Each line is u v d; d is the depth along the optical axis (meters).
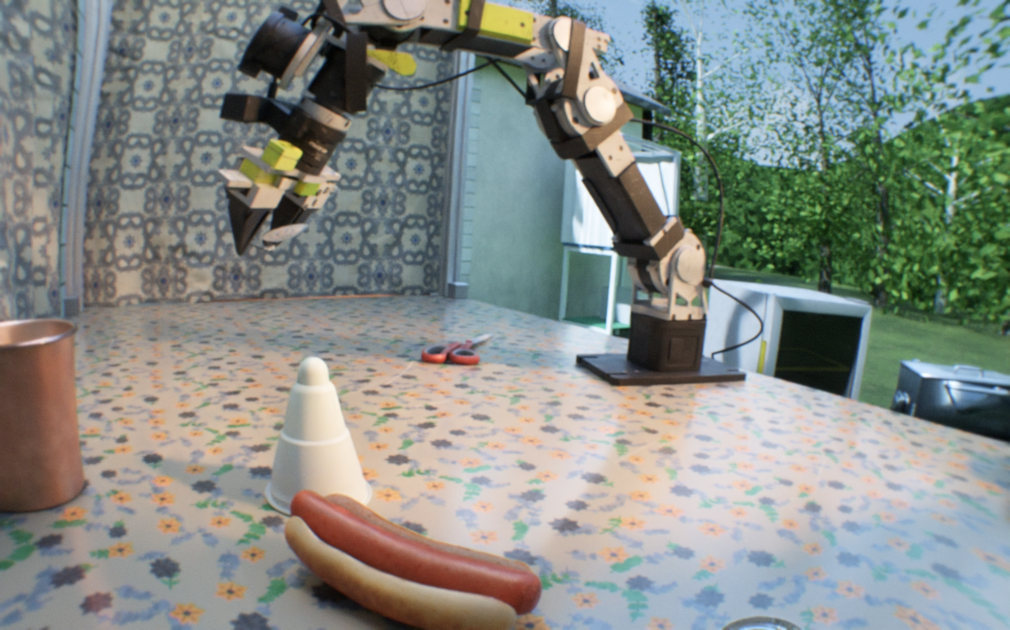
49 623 0.153
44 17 0.596
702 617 0.211
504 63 4.500
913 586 0.200
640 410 0.535
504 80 4.482
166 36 0.873
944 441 0.403
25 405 0.206
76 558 0.191
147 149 0.924
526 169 4.788
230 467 0.341
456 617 0.185
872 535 0.255
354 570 0.206
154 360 0.579
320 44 0.418
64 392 0.234
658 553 0.274
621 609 0.225
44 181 0.645
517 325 0.996
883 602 0.191
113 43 0.798
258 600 0.207
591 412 0.523
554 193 5.027
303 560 0.220
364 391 0.546
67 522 0.217
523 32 0.495
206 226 1.038
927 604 0.188
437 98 1.299
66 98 0.704
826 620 0.186
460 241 1.341
